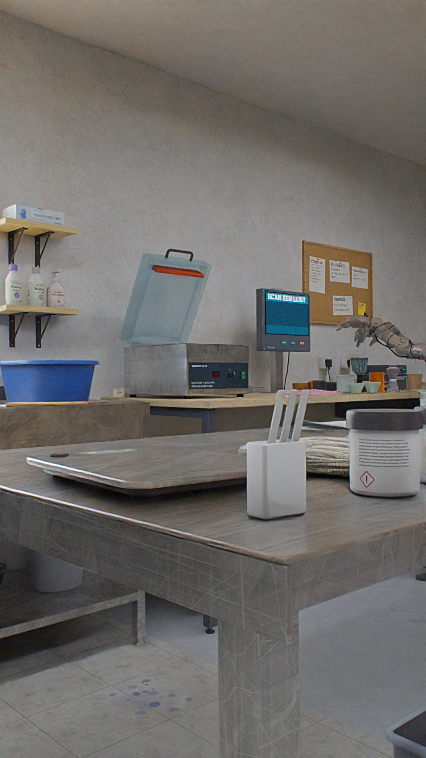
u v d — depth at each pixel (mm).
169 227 3469
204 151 3627
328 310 4289
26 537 572
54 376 2476
